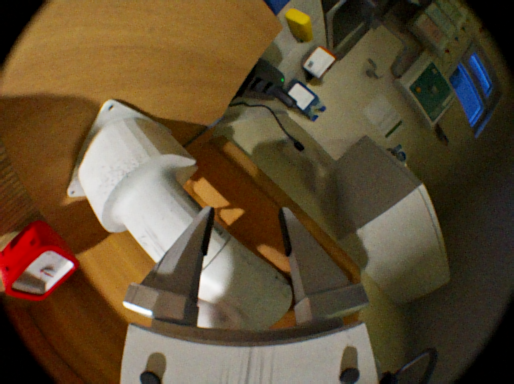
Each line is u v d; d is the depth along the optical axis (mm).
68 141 75
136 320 174
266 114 724
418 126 678
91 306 129
